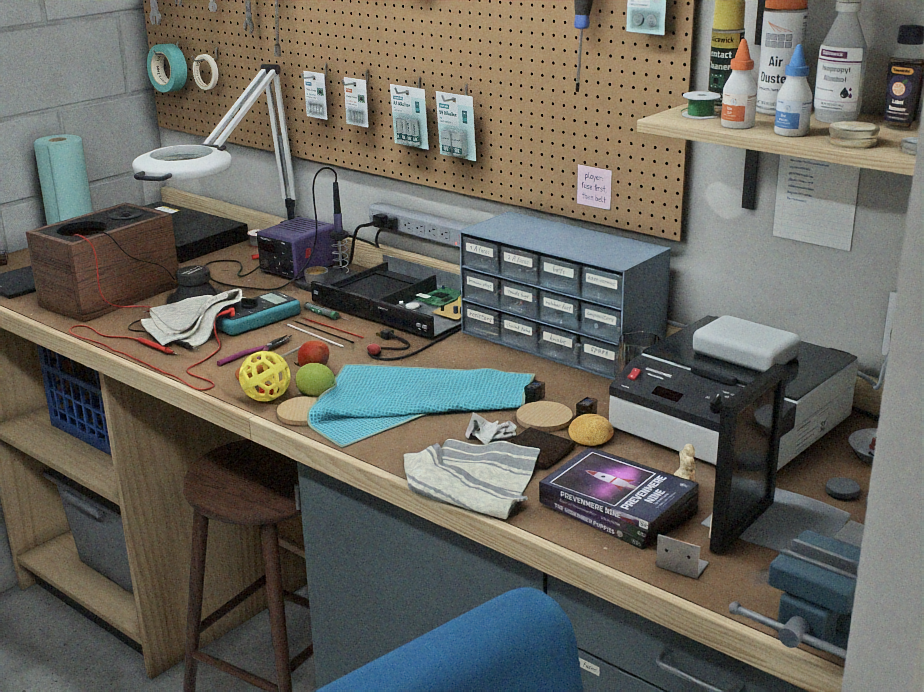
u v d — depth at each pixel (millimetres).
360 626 2094
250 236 2883
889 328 1949
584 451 1813
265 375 2042
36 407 3014
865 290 1961
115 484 2653
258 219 2932
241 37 2753
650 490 1702
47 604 3062
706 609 1510
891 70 1732
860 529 1486
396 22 2420
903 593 1006
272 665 2818
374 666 1207
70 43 2869
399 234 2652
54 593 3089
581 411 1996
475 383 2117
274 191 2894
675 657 1616
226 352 2294
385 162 2573
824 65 1779
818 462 1852
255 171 2917
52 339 2412
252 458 2503
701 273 2161
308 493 2067
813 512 1716
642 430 1914
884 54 1815
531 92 2252
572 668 1290
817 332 2044
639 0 1998
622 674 1695
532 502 1758
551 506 1744
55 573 3001
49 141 2803
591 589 1616
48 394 2888
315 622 2187
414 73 2433
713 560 1610
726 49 1874
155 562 2697
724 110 1784
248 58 2760
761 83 1855
